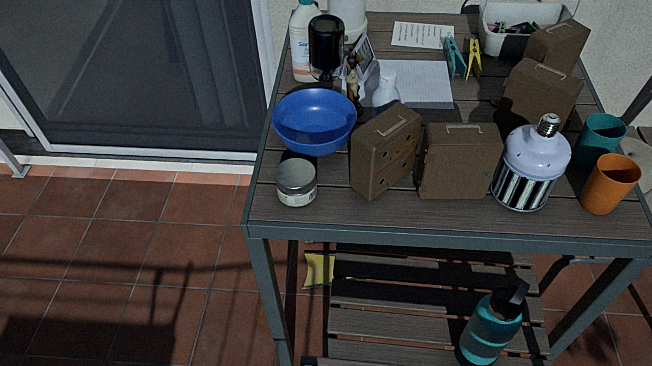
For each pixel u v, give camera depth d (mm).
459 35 1146
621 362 1348
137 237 1651
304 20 919
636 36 1270
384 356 913
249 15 1388
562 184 836
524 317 957
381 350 921
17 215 1723
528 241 765
